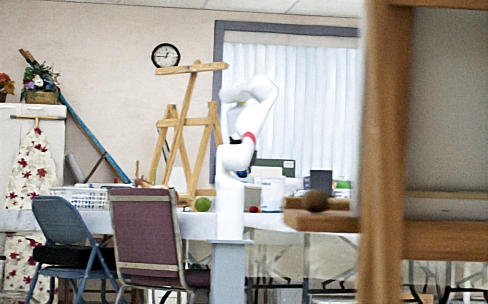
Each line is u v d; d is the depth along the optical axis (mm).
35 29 8399
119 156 8425
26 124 7950
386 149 1283
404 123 1412
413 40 1465
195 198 5394
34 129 7894
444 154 1477
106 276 5236
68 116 8392
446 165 1478
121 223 4903
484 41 1477
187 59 8543
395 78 1408
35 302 7533
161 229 4745
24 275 7739
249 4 8335
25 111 7955
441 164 1477
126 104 8457
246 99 4395
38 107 7937
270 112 8670
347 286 8601
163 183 5565
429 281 8692
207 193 5846
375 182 1287
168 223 4712
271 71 8692
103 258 5196
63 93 8398
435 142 1474
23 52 8330
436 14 1467
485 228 1451
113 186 8033
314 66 8744
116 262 4966
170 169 5572
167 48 8504
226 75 8631
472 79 1477
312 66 8740
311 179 4353
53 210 5231
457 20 1471
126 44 8486
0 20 8368
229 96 4477
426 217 1458
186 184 6497
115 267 5276
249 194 5818
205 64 5634
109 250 5246
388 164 1278
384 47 1323
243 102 4528
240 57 8664
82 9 8457
